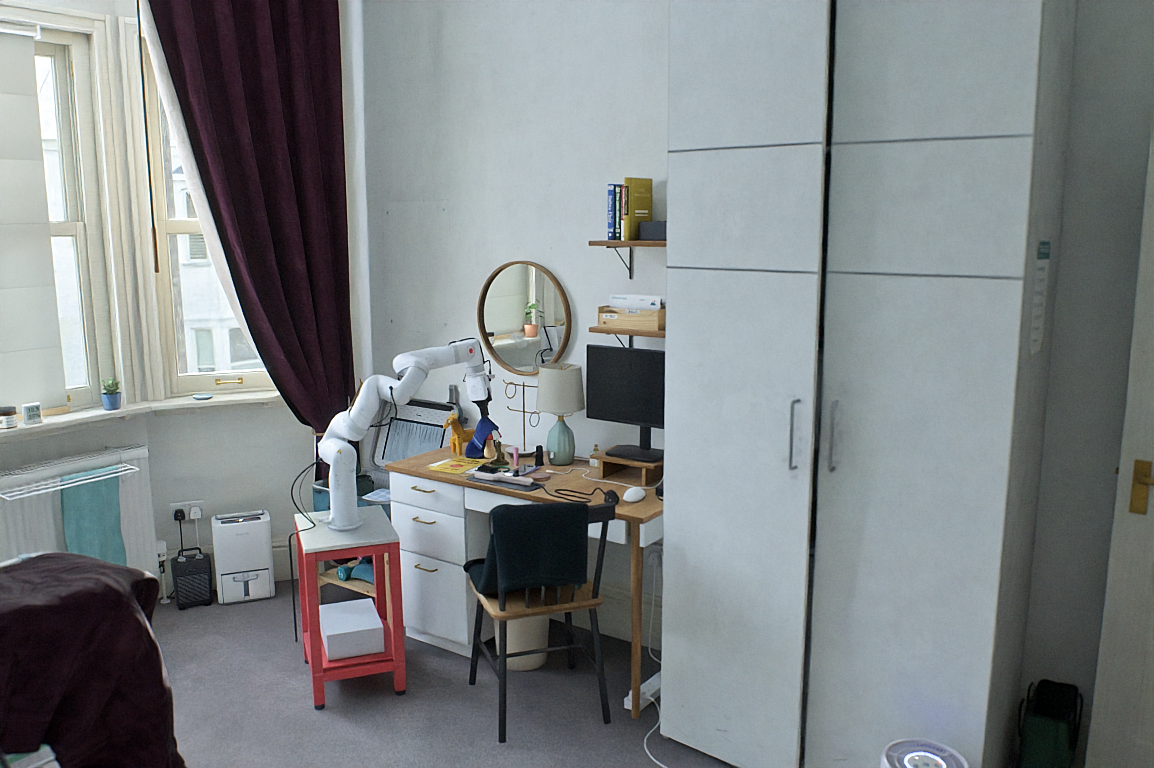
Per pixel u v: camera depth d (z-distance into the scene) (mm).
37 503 3638
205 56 3668
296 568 4475
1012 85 2184
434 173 4067
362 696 3362
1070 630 2838
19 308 3660
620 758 2967
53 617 2223
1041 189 2325
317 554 3174
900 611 2533
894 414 2465
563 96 3623
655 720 3195
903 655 2546
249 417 4300
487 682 3466
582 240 3671
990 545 2370
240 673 3531
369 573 4037
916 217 2358
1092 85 2592
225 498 4317
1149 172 2364
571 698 3347
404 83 4092
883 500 2516
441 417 4177
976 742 2462
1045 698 2879
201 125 3579
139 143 3929
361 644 3350
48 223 3723
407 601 3753
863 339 2484
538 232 3789
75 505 3702
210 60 3673
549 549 2896
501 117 3812
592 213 3626
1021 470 2482
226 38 3615
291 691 3396
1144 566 2501
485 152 3886
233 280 3866
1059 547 2823
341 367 4301
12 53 3543
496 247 3927
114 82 3837
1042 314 2521
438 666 3592
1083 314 2693
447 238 4078
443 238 4092
